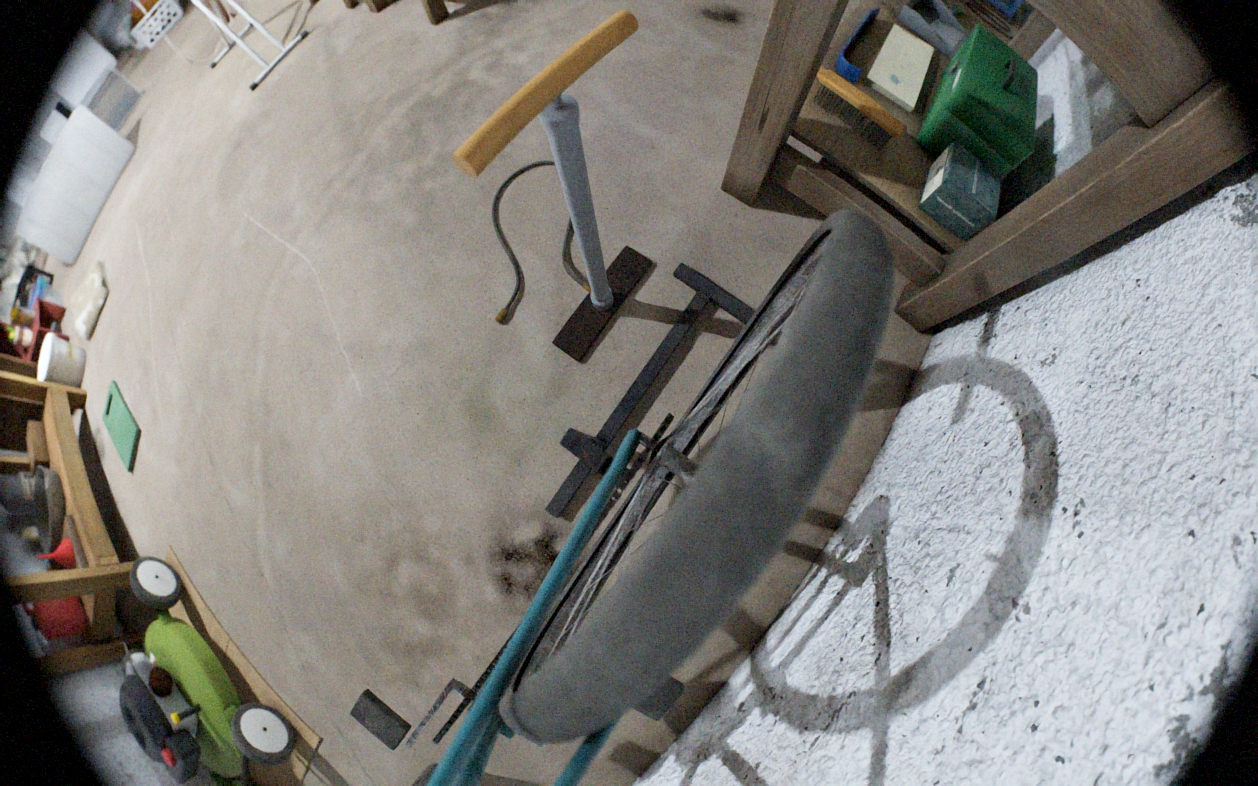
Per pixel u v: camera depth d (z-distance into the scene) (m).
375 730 0.450
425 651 0.758
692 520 0.167
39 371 0.609
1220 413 0.137
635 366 0.850
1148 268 0.272
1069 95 0.541
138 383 0.842
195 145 0.998
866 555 0.644
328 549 0.787
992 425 0.510
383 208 0.910
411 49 1.009
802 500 0.167
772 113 0.619
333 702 0.724
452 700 0.741
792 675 0.587
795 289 0.530
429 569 0.787
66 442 0.612
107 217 0.978
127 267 0.918
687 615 0.162
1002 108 0.533
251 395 0.839
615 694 0.171
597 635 0.173
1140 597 0.163
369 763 0.698
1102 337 0.339
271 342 0.860
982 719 0.245
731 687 0.719
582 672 0.174
